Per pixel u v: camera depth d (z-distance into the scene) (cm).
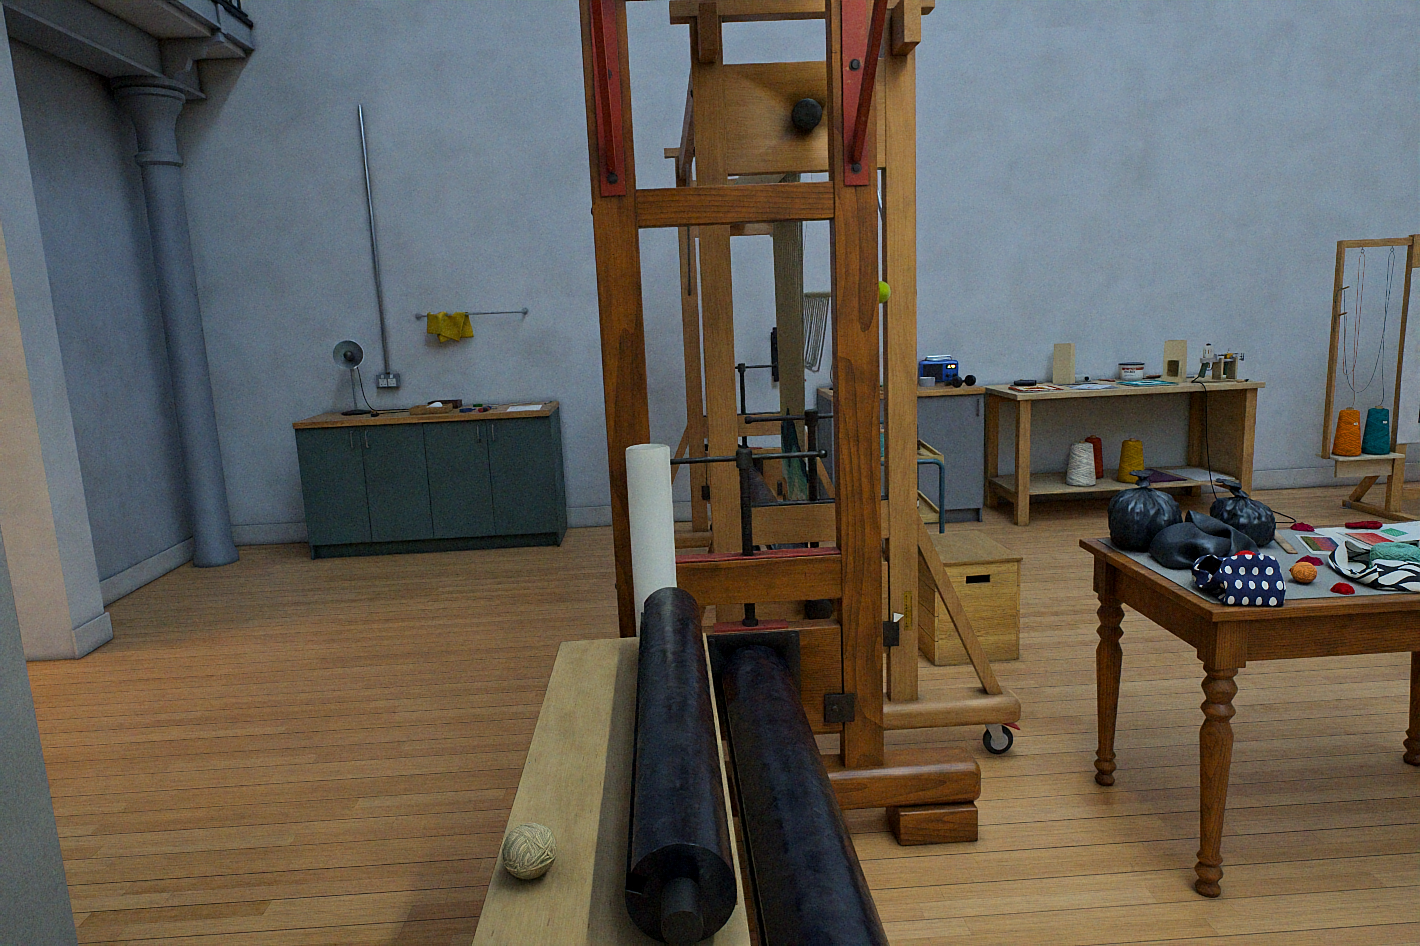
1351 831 252.3
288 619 477.4
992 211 626.3
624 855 137.0
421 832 273.4
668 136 609.2
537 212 614.2
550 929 121.3
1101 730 279.1
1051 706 336.6
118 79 532.2
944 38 605.5
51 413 425.1
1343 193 633.9
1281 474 665.8
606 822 146.1
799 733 197.6
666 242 621.1
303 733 343.4
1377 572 218.2
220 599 518.4
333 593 519.7
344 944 225.7
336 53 591.9
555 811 150.0
